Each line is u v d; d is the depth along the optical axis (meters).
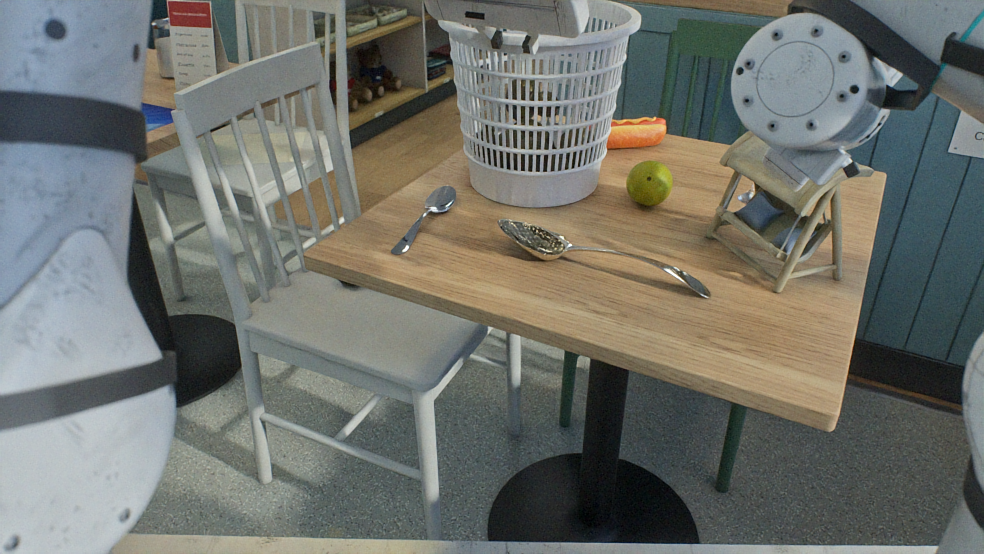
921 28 0.511
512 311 0.906
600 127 1.114
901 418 1.819
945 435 1.766
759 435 1.771
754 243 1.053
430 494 1.378
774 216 1.001
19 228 0.276
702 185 1.223
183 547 0.706
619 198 1.180
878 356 1.905
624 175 1.258
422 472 1.356
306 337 1.343
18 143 0.271
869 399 1.880
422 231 1.085
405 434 1.777
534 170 1.107
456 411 1.846
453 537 1.518
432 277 0.974
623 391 1.306
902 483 1.637
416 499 1.604
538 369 1.989
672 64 1.709
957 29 0.496
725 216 1.017
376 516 1.564
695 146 1.372
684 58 1.803
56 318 0.283
